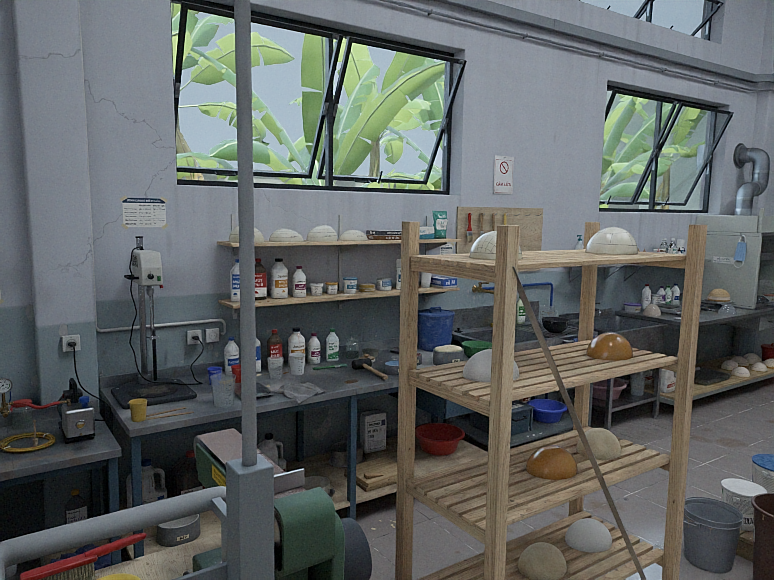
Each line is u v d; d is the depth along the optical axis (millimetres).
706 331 6490
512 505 1721
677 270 6035
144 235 3143
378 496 3360
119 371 3153
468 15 4175
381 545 3136
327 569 1241
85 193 2860
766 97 6416
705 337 6493
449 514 1713
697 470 4133
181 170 3541
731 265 5822
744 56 6249
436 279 4072
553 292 5022
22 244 2845
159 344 3251
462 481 1888
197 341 3329
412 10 3912
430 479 1881
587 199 5126
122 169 3048
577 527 2167
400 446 1882
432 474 1912
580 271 5187
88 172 2947
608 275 5415
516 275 1477
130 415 2706
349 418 3205
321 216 3713
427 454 3910
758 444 4628
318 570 1276
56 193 2793
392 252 4047
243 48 882
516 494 1802
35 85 2701
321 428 3893
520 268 1549
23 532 2994
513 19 4357
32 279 2818
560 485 1852
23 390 2919
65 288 2859
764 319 5712
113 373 3138
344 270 3851
